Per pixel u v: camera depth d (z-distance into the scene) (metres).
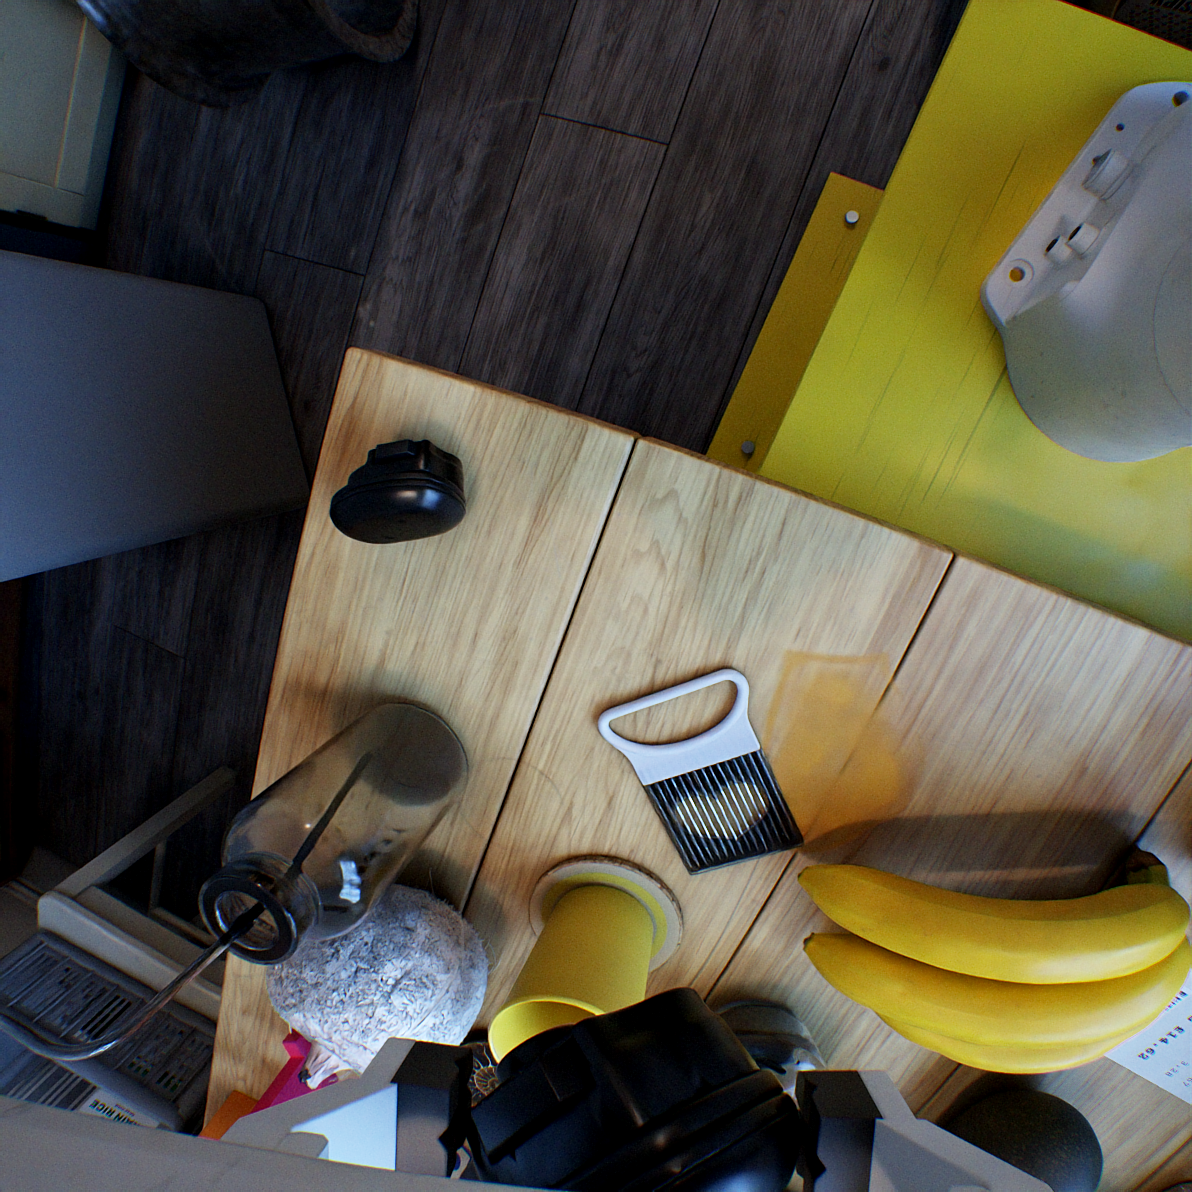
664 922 0.402
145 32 0.740
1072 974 0.268
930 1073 0.399
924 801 0.356
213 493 0.973
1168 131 0.314
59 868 1.602
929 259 0.404
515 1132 0.097
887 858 0.369
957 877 0.363
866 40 0.857
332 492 0.386
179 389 0.929
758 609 0.351
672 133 0.945
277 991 0.362
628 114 0.950
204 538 1.290
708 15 0.891
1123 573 0.423
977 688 0.336
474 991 0.379
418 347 1.107
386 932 0.368
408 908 0.385
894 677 0.345
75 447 0.762
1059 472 0.418
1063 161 0.372
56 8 0.899
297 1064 0.471
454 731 0.407
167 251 1.159
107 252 1.185
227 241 1.130
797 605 0.346
